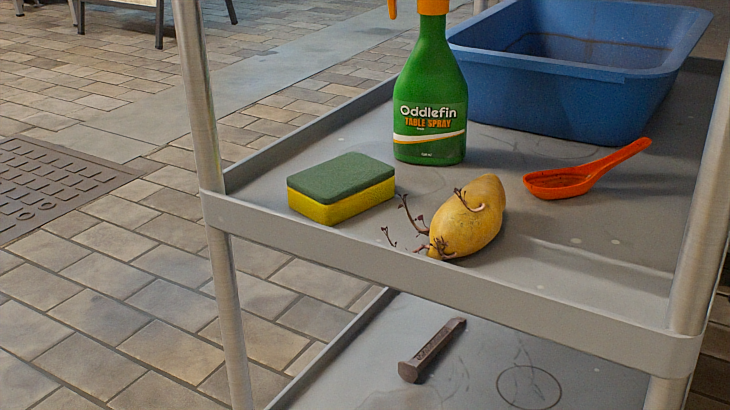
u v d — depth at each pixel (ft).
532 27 3.506
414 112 2.385
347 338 3.380
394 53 9.653
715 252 1.402
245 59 9.525
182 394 3.789
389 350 3.321
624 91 2.412
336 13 11.928
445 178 2.385
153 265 4.954
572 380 3.111
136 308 4.512
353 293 4.597
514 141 2.659
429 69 2.326
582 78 2.464
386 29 10.840
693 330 1.496
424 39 2.303
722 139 1.298
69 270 4.908
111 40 10.596
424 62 2.320
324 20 11.487
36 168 6.482
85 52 10.032
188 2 1.911
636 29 3.281
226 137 7.045
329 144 2.672
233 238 5.265
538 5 3.483
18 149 6.909
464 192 1.838
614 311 1.703
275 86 8.460
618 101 2.444
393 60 9.362
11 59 9.783
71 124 7.475
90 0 10.591
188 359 4.046
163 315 4.430
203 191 2.180
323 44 10.132
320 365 3.205
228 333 2.457
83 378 3.919
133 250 5.144
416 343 3.363
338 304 4.493
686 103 2.985
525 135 2.709
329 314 4.400
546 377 3.132
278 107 7.829
